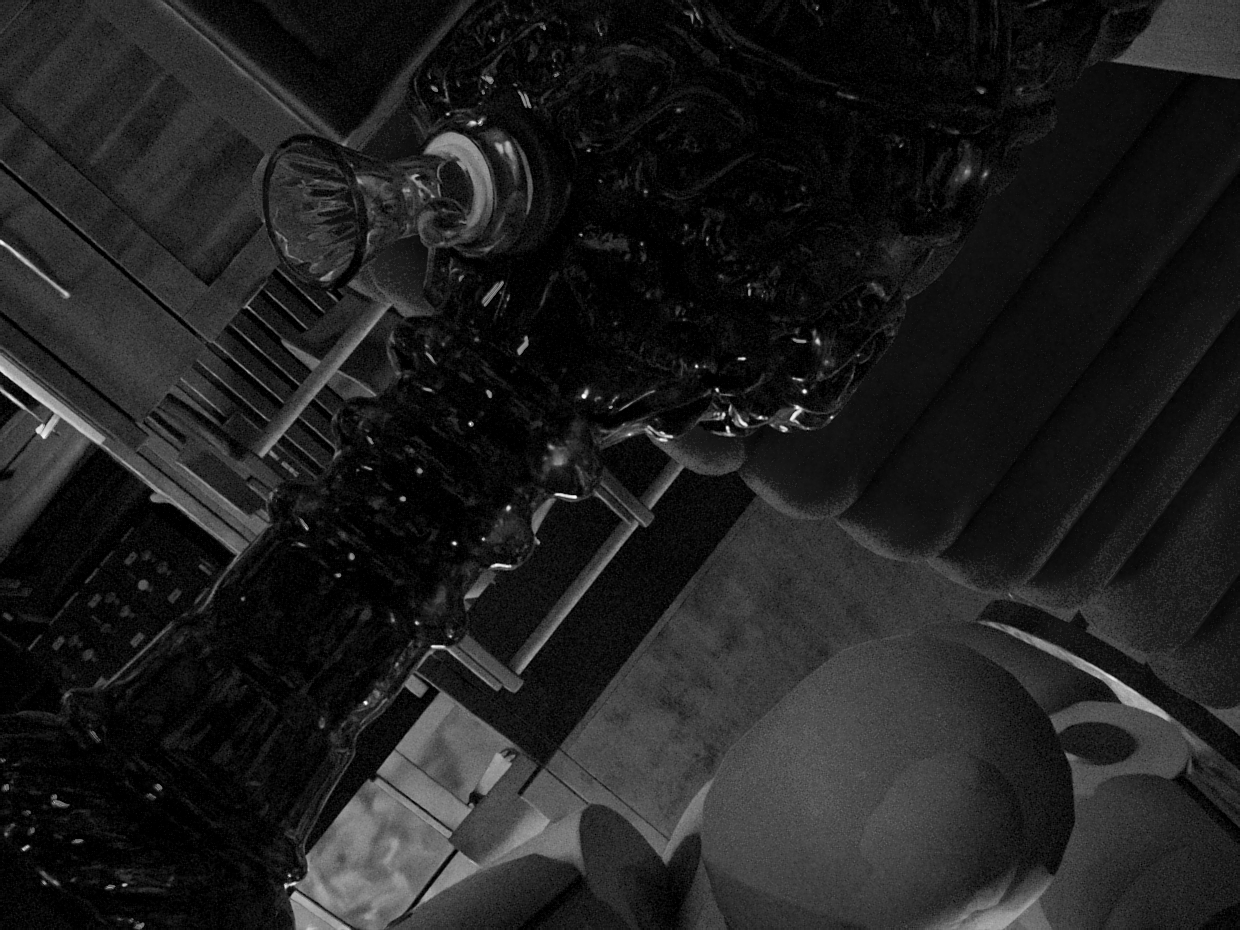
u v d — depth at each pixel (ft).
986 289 4.080
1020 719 0.441
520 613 11.964
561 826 0.483
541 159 1.145
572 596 10.972
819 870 0.437
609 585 11.635
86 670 17.907
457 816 16.733
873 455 4.032
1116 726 0.612
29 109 8.560
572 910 0.446
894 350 4.030
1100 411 4.208
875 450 4.030
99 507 20.145
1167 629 4.646
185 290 9.103
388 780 16.276
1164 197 4.188
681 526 11.571
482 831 11.275
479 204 1.136
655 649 11.250
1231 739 6.545
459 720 16.522
